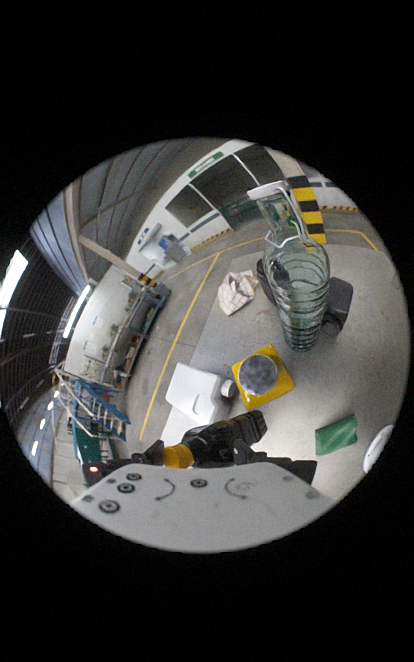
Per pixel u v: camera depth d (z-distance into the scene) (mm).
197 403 301
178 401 338
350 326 153
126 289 3124
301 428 170
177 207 2715
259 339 338
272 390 171
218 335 453
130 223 5770
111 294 2825
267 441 207
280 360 185
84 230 2130
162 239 7364
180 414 418
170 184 2684
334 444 86
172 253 4970
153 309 3515
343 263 166
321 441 111
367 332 108
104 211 1977
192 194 2850
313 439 137
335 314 148
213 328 485
